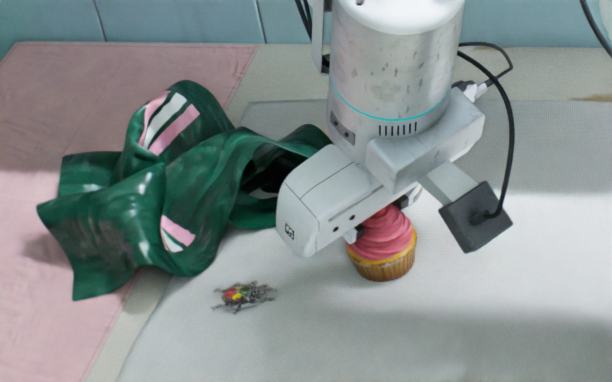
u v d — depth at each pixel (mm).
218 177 1474
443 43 1113
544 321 1297
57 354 1351
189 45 1758
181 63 1728
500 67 1629
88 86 1716
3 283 1445
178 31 1771
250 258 1423
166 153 1532
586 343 1268
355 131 1192
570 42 1650
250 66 1703
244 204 1479
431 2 1090
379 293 1356
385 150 1179
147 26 1778
